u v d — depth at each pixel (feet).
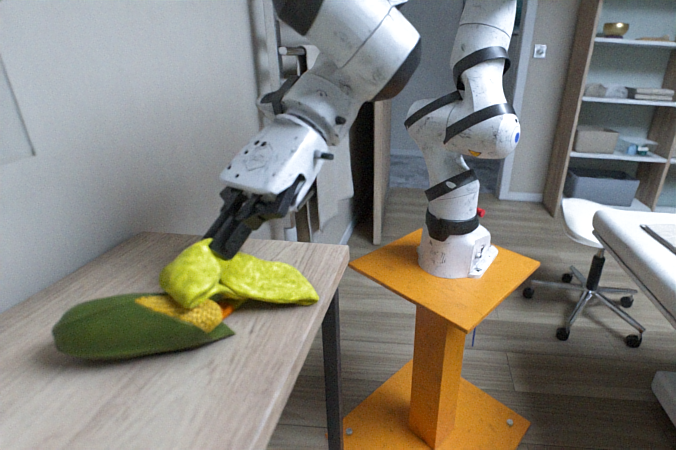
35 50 1.454
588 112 9.031
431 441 3.447
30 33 1.432
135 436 0.964
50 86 1.519
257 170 1.360
